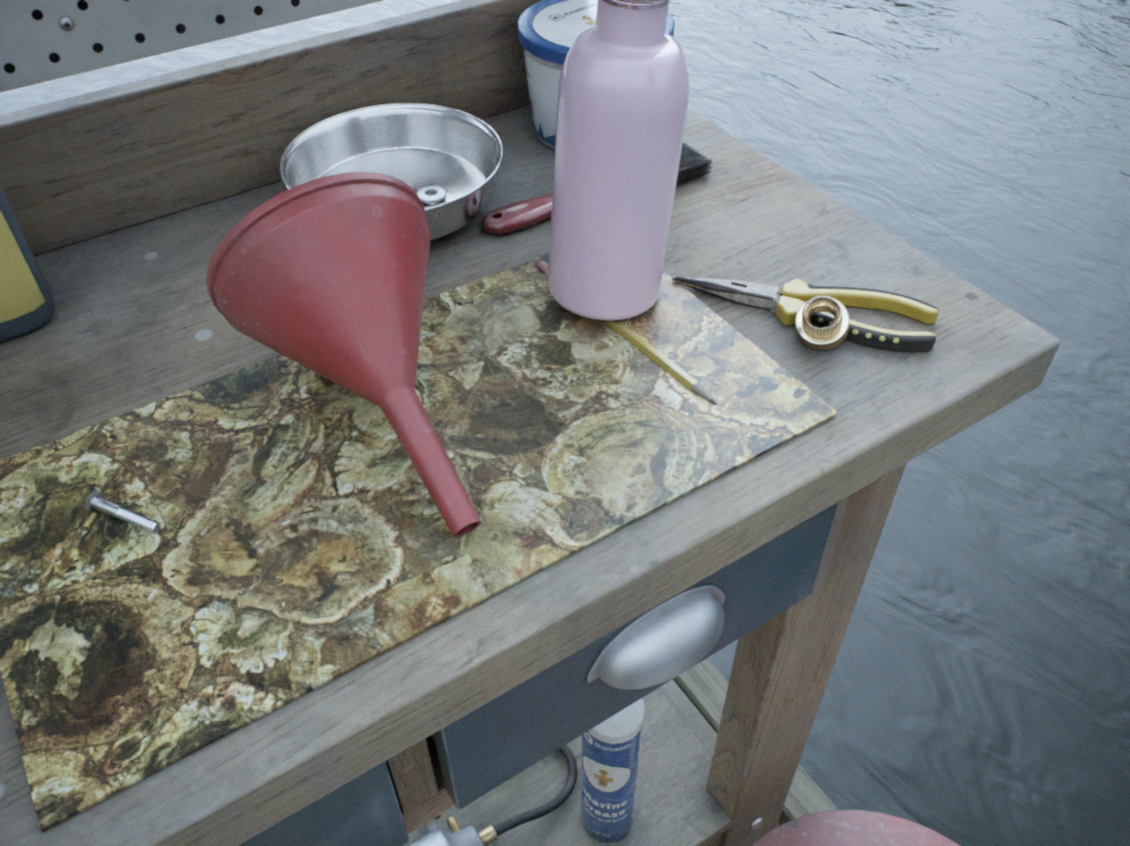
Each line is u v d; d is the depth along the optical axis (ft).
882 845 2.784
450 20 2.287
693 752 3.436
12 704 1.303
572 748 3.452
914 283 1.977
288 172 2.095
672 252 2.067
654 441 1.646
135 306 1.952
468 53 2.366
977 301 1.932
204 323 1.909
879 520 2.332
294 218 1.442
